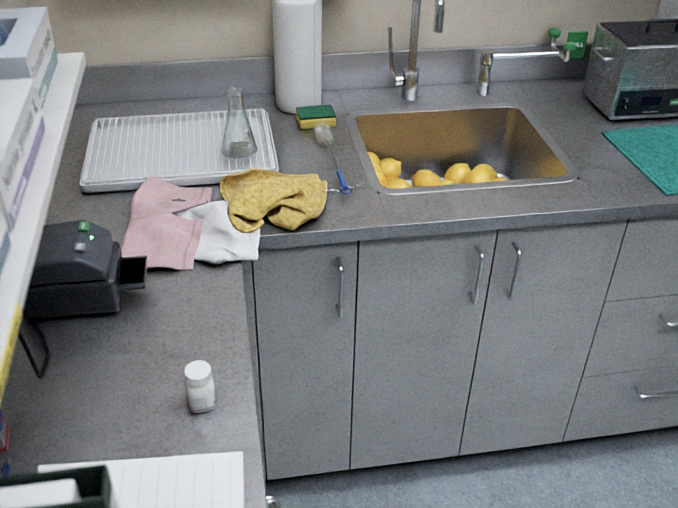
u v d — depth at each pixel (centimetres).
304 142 178.5
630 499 206.6
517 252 160.5
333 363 175.9
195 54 190.7
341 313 161.4
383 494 206.8
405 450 199.9
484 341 180.0
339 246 155.8
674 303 183.3
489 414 196.7
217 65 192.4
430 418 193.7
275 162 168.5
